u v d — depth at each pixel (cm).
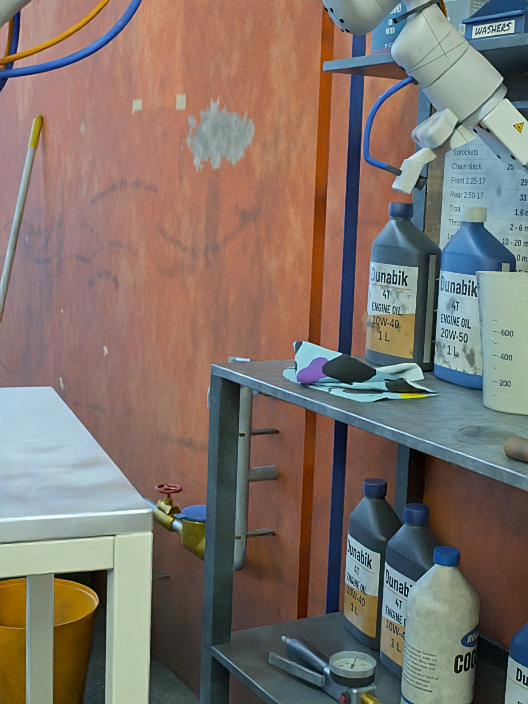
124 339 269.4
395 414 119.1
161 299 249.1
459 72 113.6
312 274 178.8
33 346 333.7
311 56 189.6
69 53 295.8
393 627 144.1
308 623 160.6
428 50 113.1
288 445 201.9
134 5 86.9
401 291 146.5
